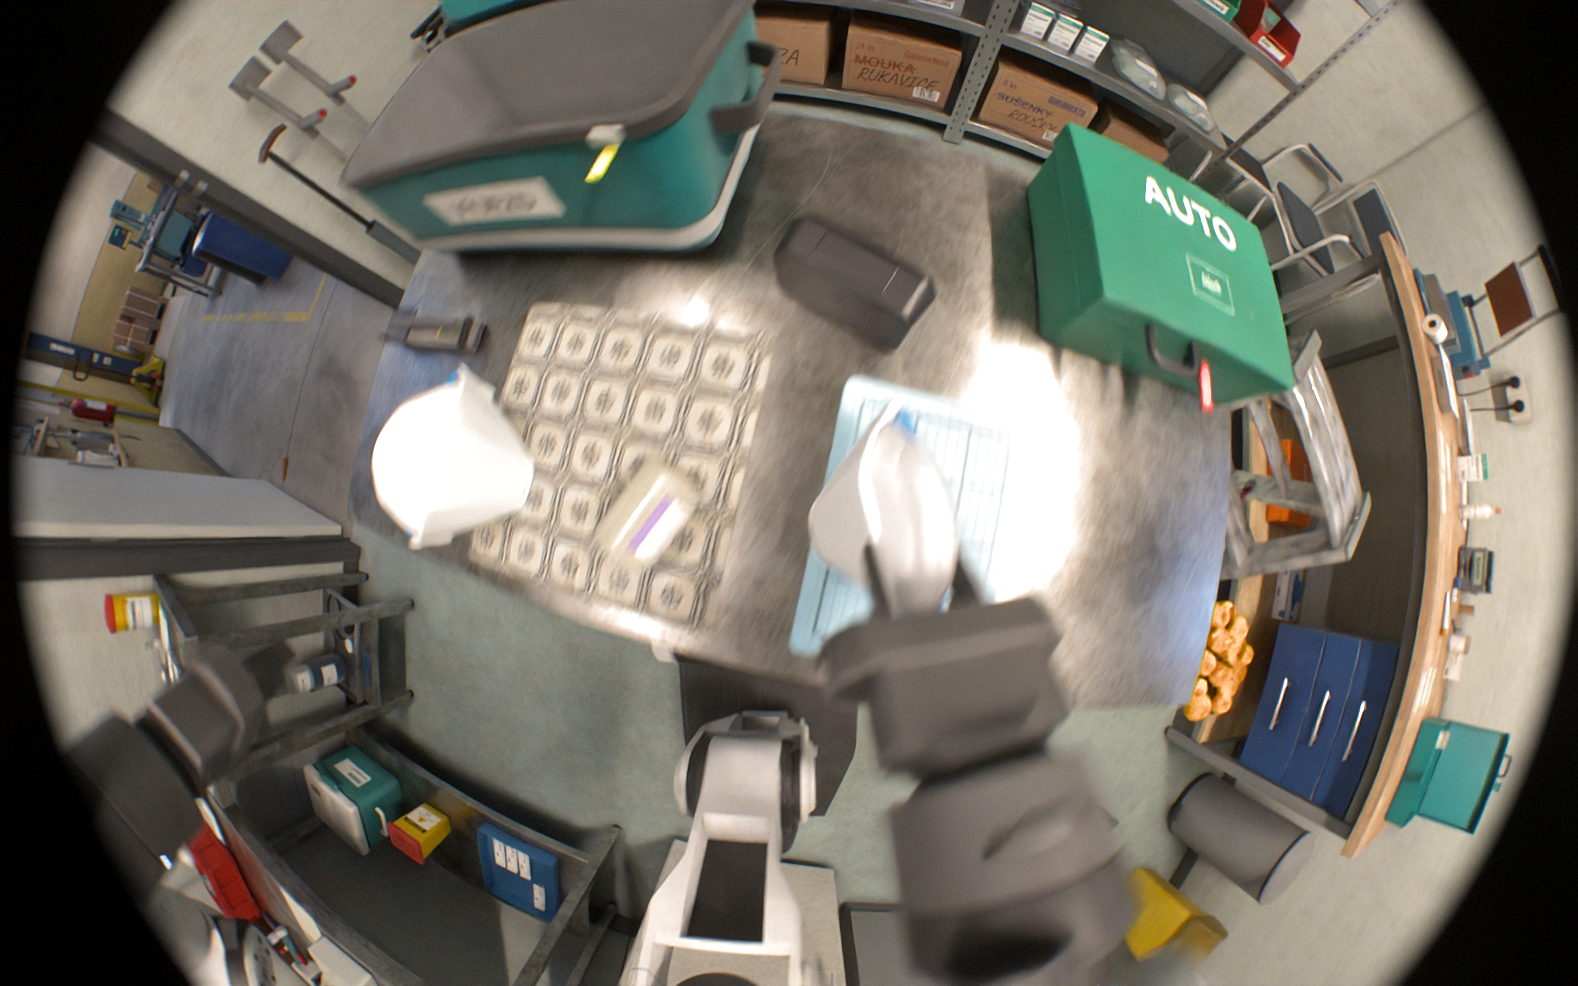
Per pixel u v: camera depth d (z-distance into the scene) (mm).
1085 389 346
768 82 227
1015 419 340
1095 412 344
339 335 1200
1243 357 243
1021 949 60
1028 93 930
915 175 365
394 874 692
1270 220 1050
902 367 347
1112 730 1071
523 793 1055
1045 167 315
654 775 1071
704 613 331
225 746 69
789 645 329
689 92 186
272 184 429
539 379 346
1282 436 974
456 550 335
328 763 703
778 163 366
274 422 1171
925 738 130
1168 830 1016
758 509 338
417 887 704
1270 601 924
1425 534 297
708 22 242
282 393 1183
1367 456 709
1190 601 329
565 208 266
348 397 1173
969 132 1250
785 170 365
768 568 334
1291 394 406
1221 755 774
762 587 333
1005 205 363
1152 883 875
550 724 1081
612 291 354
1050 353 349
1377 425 660
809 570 330
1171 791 1036
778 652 329
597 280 355
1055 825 84
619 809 1057
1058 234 305
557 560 334
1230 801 814
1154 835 1017
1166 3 502
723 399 343
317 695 851
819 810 903
